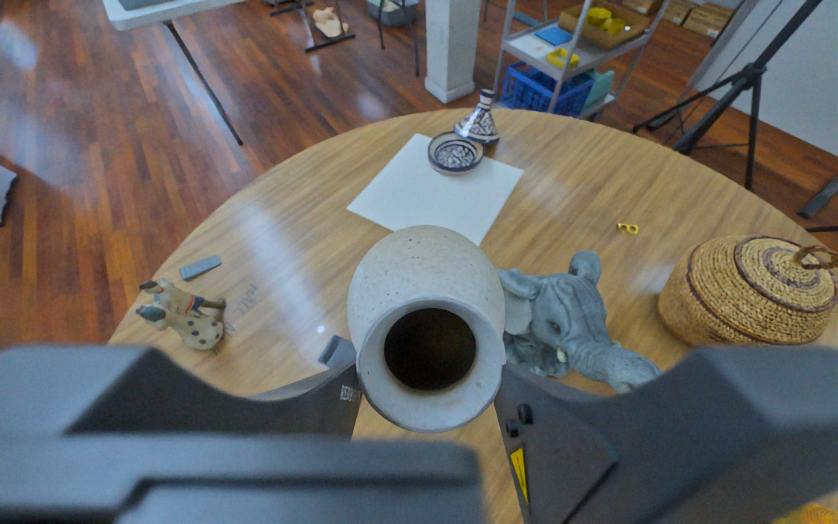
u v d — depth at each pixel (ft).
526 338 1.474
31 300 4.698
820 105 4.978
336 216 2.339
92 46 9.090
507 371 0.372
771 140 6.321
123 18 4.292
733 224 2.181
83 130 6.936
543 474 0.274
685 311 1.543
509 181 2.473
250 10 10.246
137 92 7.725
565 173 2.502
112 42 9.202
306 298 1.982
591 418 0.201
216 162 6.283
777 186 5.648
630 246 2.112
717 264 1.415
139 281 4.839
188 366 1.777
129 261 5.042
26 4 10.880
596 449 0.191
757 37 5.171
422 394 0.446
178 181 6.010
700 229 2.168
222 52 8.746
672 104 7.039
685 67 7.865
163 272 2.122
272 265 2.124
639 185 2.406
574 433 0.217
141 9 4.436
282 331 1.870
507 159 2.612
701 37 8.686
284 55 8.587
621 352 0.934
